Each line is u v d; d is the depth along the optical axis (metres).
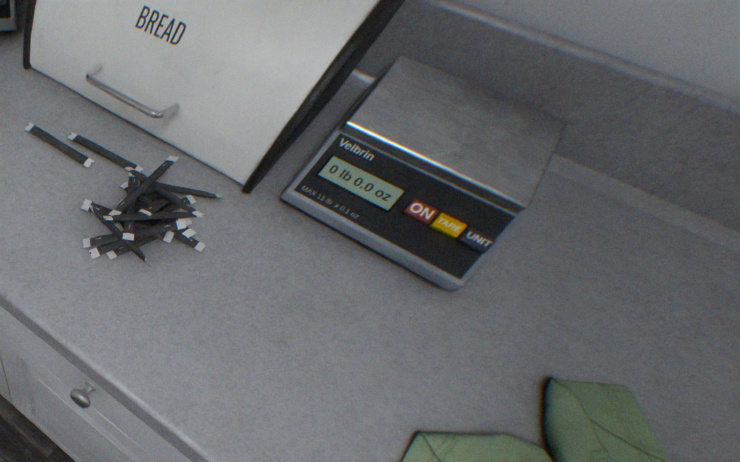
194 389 0.359
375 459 0.333
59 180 0.468
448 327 0.385
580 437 0.325
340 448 0.337
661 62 0.394
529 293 0.402
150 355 0.373
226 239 0.431
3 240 0.430
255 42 0.384
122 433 0.545
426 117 0.424
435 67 0.487
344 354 0.373
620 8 0.388
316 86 0.367
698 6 0.362
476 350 0.375
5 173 0.473
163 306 0.395
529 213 0.446
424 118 0.423
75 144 0.494
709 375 0.364
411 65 0.462
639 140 0.423
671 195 0.434
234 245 0.427
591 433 0.328
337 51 0.356
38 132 0.494
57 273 0.412
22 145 0.493
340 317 0.390
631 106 0.411
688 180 0.419
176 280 0.408
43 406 0.820
